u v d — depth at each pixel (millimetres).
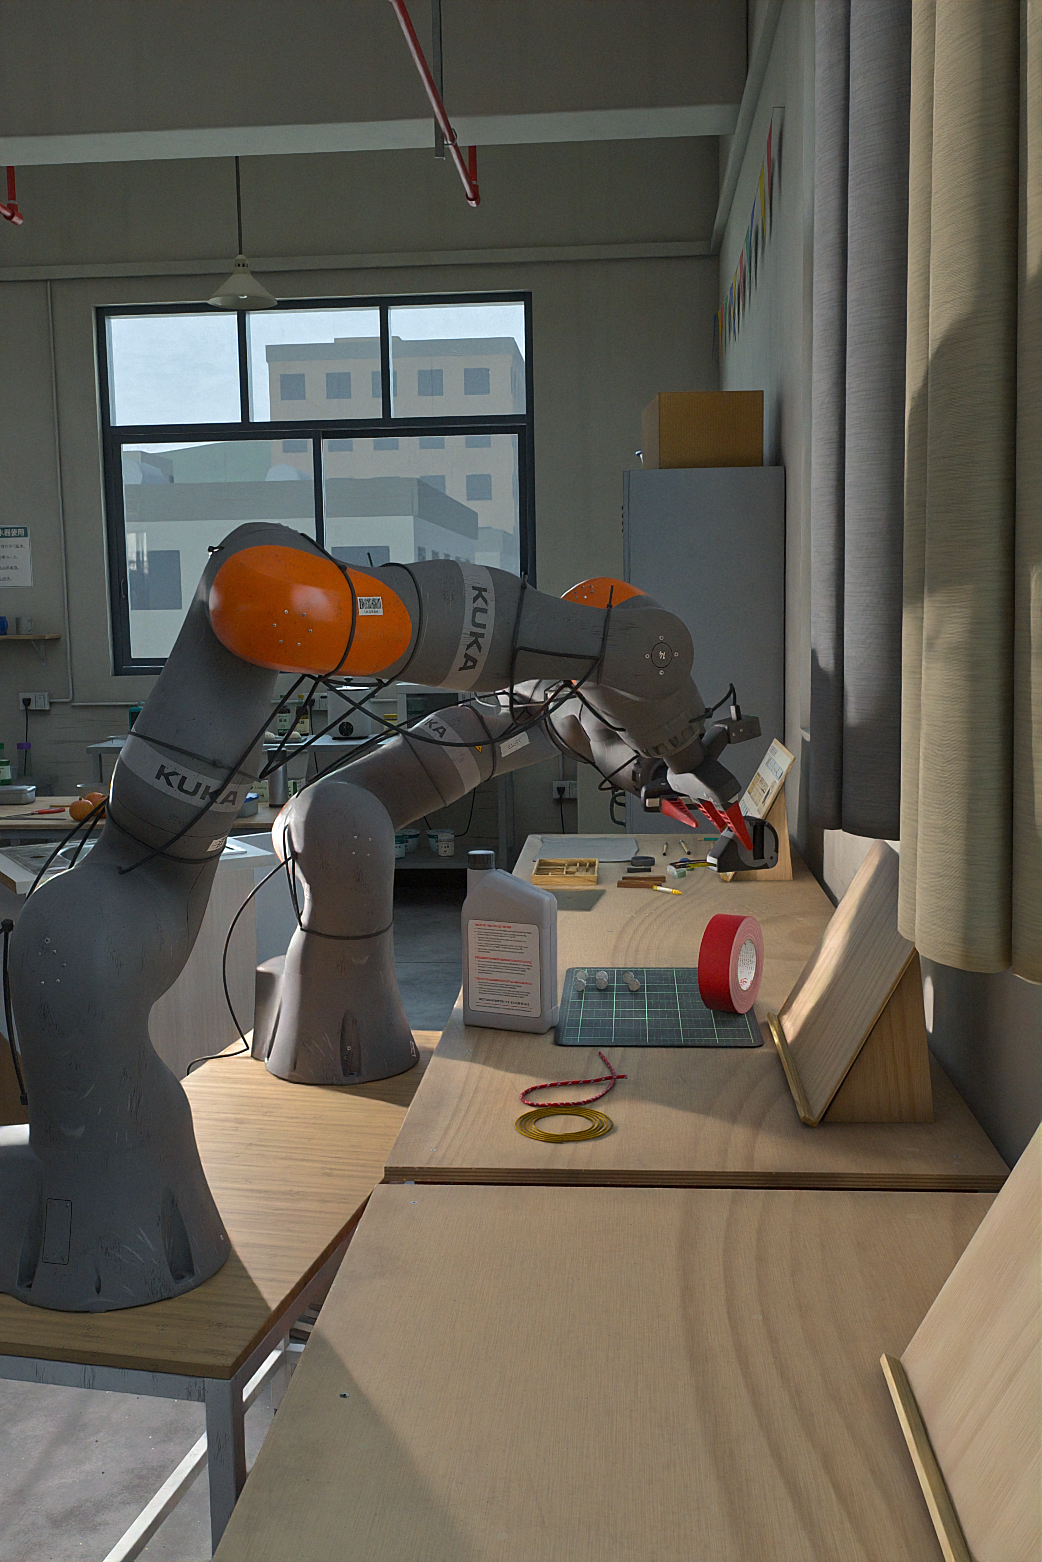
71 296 7287
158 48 5386
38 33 5414
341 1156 1911
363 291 7170
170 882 1556
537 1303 1330
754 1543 986
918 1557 969
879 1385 1181
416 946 6194
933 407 1136
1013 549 1093
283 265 7146
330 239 7152
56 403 7347
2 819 4943
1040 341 1031
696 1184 1636
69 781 7596
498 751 2316
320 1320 1305
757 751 4167
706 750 1677
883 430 1695
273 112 5381
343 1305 1333
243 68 5370
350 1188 1806
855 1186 1621
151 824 1484
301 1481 1065
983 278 1069
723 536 4101
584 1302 1330
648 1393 1175
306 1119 2052
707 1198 1557
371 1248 1450
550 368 7143
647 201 7011
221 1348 1420
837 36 1714
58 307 7299
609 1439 1112
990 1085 1791
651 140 6975
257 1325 1465
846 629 1782
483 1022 2194
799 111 3693
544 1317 1303
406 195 7097
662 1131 1756
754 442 4164
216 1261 1582
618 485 7186
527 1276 1384
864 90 1665
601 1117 1807
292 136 5516
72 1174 1515
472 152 5809
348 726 7008
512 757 2337
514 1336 1271
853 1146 1697
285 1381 2587
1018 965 1118
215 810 1488
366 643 1430
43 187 7233
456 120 5367
